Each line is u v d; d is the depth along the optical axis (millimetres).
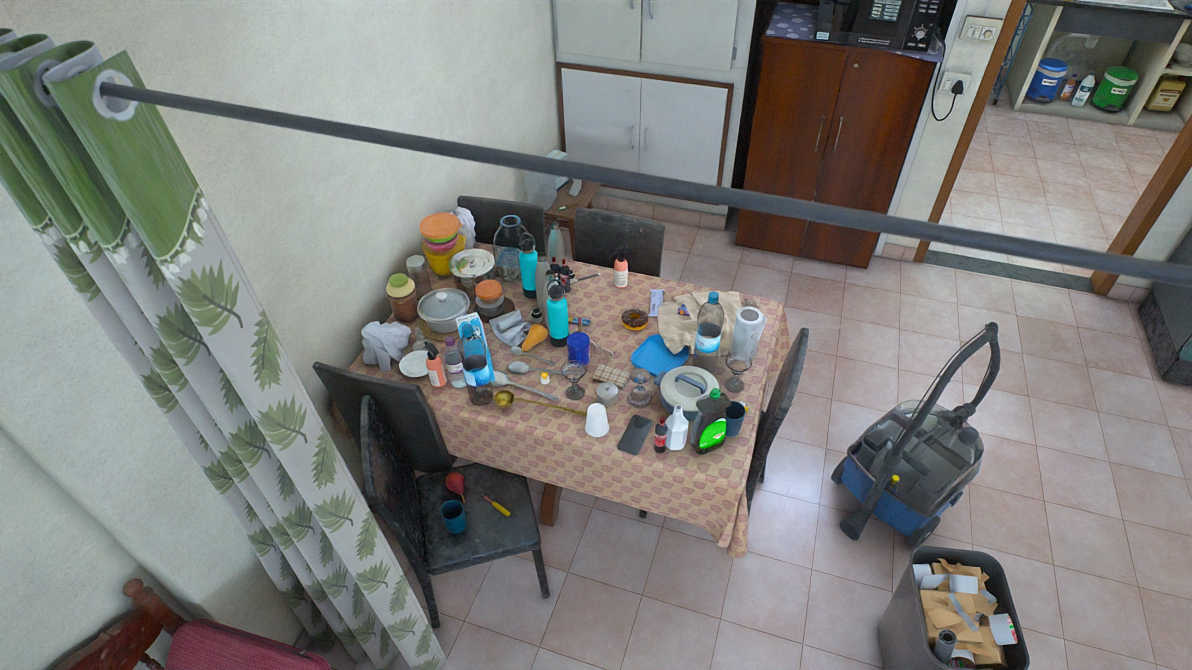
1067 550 2708
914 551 2189
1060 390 3304
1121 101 5147
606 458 2207
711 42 3518
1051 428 3141
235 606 2062
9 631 1501
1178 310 3293
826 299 3804
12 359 1288
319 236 2248
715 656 2447
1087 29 4844
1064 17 4840
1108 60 5426
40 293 1313
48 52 919
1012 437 3109
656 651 2463
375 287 2627
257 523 1854
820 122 3444
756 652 2454
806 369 3432
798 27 3322
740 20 3416
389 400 2247
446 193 3004
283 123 840
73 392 1422
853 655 2439
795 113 3460
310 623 2265
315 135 2125
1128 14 4704
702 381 2283
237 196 1878
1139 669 2378
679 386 2269
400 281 2525
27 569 1514
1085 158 4838
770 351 2491
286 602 2311
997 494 2898
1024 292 3820
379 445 2077
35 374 1336
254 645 1787
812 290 3861
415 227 2816
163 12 1549
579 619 2551
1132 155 4860
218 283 1136
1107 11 4732
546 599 2609
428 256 2732
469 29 2889
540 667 2430
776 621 2532
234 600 2052
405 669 2431
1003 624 1982
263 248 2015
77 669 1623
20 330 1291
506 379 2410
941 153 3551
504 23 3184
